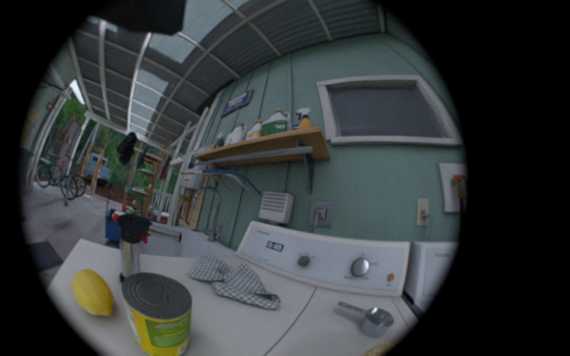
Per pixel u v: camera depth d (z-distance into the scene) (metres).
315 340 0.067
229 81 1.756
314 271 0.309
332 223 0.469
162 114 2.740
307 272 0.321
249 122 1.086
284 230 0.475
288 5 0.377
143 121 3.108
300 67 0.864
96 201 2.149
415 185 0.196
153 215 3.038
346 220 0.427
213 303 0.176
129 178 3.477
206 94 2.074
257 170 0.862
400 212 0.239
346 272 0.239
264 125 0.688
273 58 1.211
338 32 0.470
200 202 1.188
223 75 1.656
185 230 0.959
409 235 0.172
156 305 0.059
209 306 0.163
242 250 0.519
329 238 0.350
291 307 0.180
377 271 0.166
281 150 0.502
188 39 0.910
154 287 0.082
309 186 0.581
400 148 0.274
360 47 0.386
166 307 0.062
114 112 2.438
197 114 2.740
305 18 0.481
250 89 1.234
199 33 0.858
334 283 0.241
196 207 1.213
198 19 0.629
